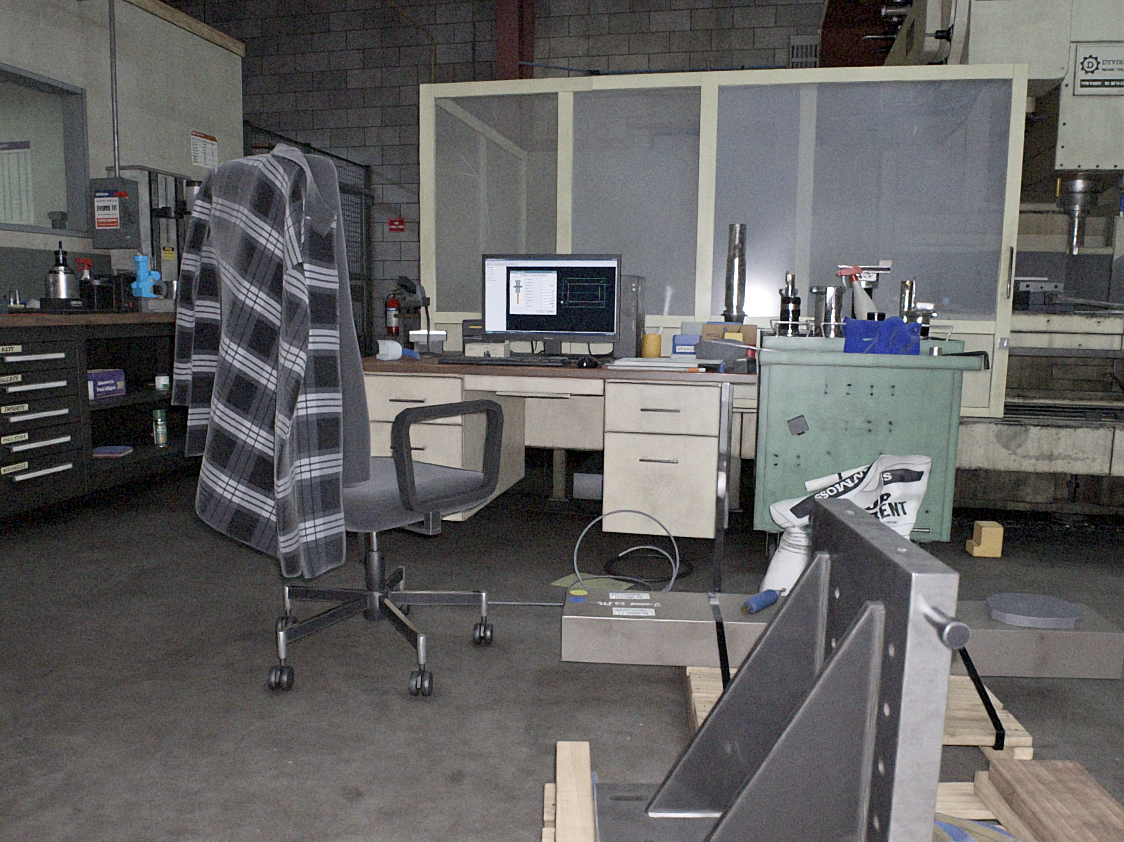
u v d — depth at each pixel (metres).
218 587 2.833
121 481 3.895
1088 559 3.271
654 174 5.733
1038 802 1.282
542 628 2.523
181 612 2.595
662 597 2.143
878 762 0.954
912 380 2.826
